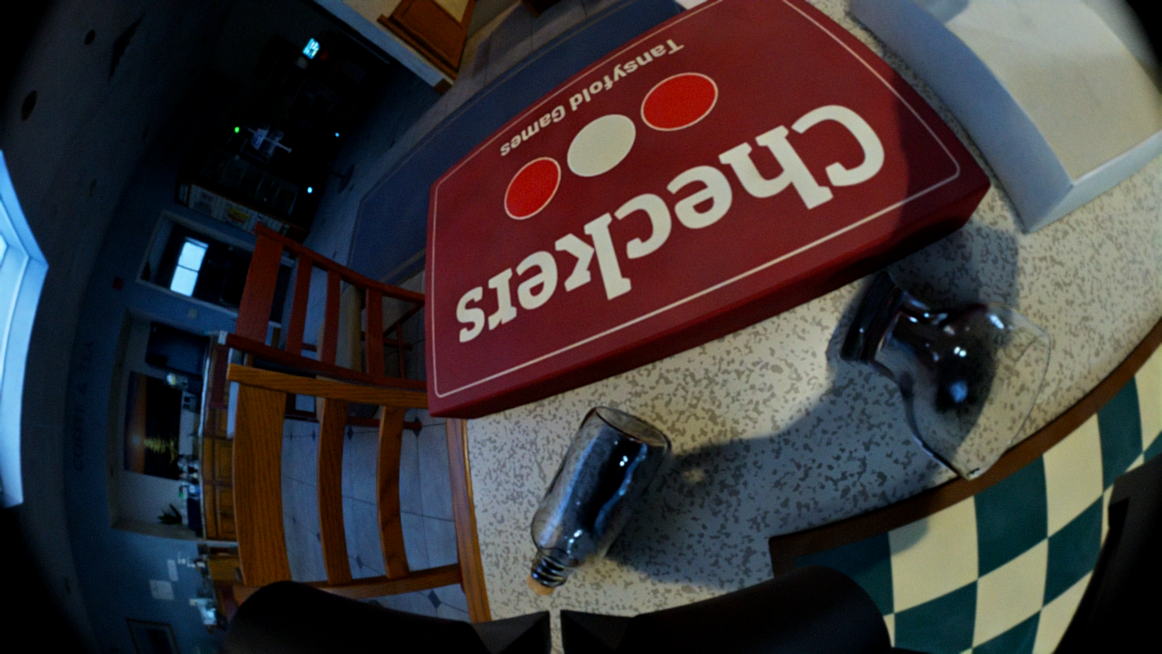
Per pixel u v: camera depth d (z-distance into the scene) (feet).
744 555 0.397
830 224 0.359
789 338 0.459
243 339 1.952
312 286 9.785
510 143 0.744
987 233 0.311
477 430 0.723
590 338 0.494
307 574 6.201
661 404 0.535
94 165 3.001
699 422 0.496
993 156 0.293
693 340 0.490
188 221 8.536
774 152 0.418
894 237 0.316
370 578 1.431
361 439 5.552
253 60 10.042
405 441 4.771
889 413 0.354
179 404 7.953
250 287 2.132
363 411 5.562
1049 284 0.231
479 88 6.782
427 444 4.472
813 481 0.384
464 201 0.773
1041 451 0.184
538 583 0.455
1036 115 0.239
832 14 0.523
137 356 6.690
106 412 4.148
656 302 0.456
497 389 0.561
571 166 0.614
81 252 3.403
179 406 7.928
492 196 0.717
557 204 0.604
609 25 5.046
